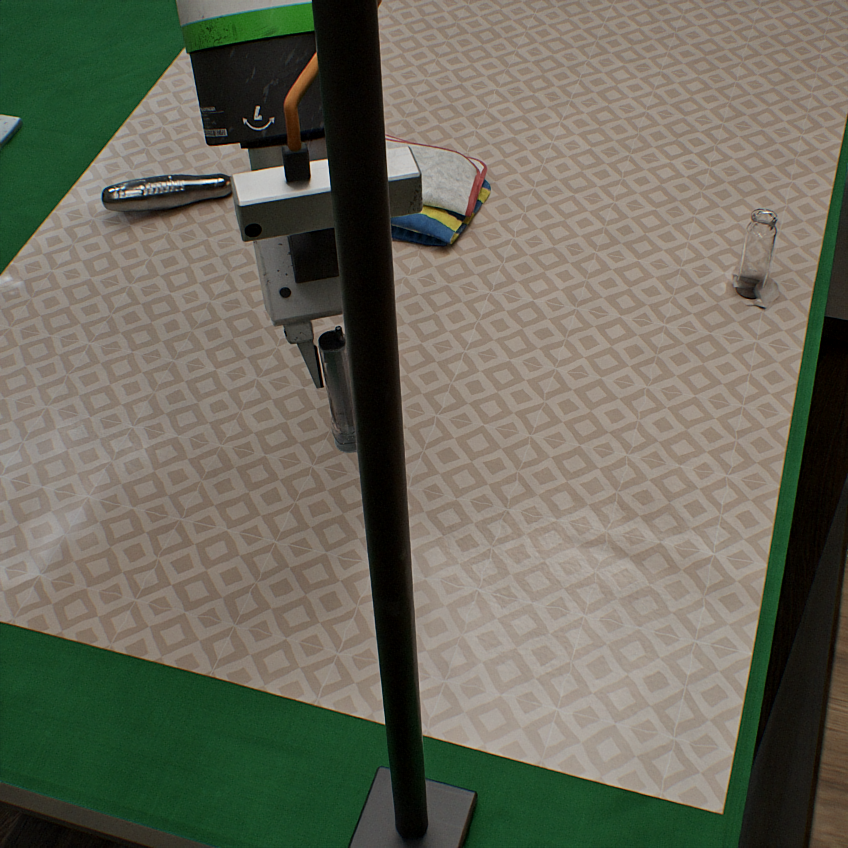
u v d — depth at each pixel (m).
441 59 1.288
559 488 0.911
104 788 0.765
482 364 0.996
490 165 1.167
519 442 0.941
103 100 1.256
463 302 1.044
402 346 1.012
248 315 1.040
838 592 1.052
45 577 0.869
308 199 0.628
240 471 0.929
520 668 0.813
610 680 0.806
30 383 0.994
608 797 0.754
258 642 0.831
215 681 0.813
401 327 1.026
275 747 0.781
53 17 1.365
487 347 1.009
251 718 0.795
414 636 0.588
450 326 1.026
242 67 0.686
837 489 2.051
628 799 0.752
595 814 0.747
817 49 1.286
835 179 1.144
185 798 0.759
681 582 0.854
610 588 0.853
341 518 0.898
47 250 1.102
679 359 0.995
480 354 1.004
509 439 0.944
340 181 0.398
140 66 1.295
